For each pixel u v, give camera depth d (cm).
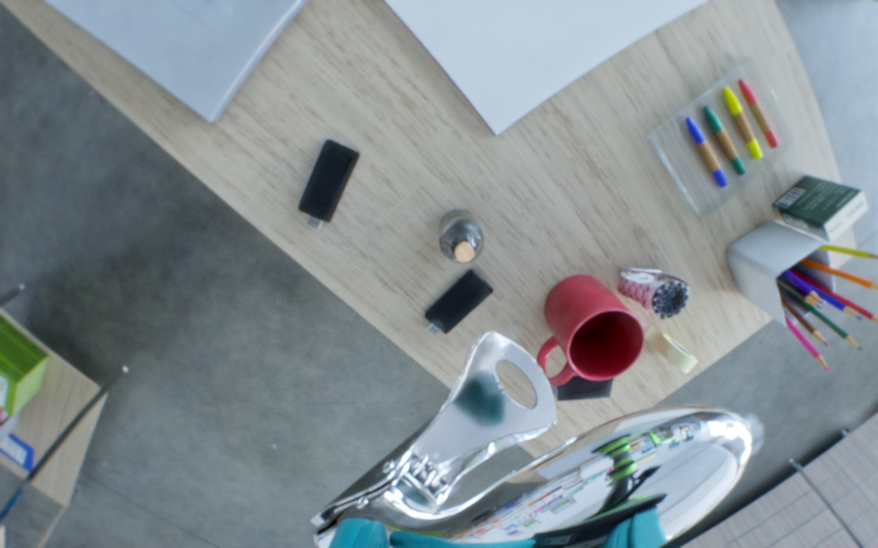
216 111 27.3
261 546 210.5
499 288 44.0
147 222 105.6
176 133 28.5
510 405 15.3
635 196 39.6
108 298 116.4
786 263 36.5
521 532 7.8
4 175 77.4
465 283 41.9
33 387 106.2
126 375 135.8
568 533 7.5
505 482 8.7
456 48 28.8
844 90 106.6
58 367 111.3
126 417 147.1
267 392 152.7
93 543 193.8
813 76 104.0
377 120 32.0
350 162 32.9
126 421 148.3
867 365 196.3
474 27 27.9
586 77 32.0
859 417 224.6
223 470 173.3
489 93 31.6
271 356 143.8
